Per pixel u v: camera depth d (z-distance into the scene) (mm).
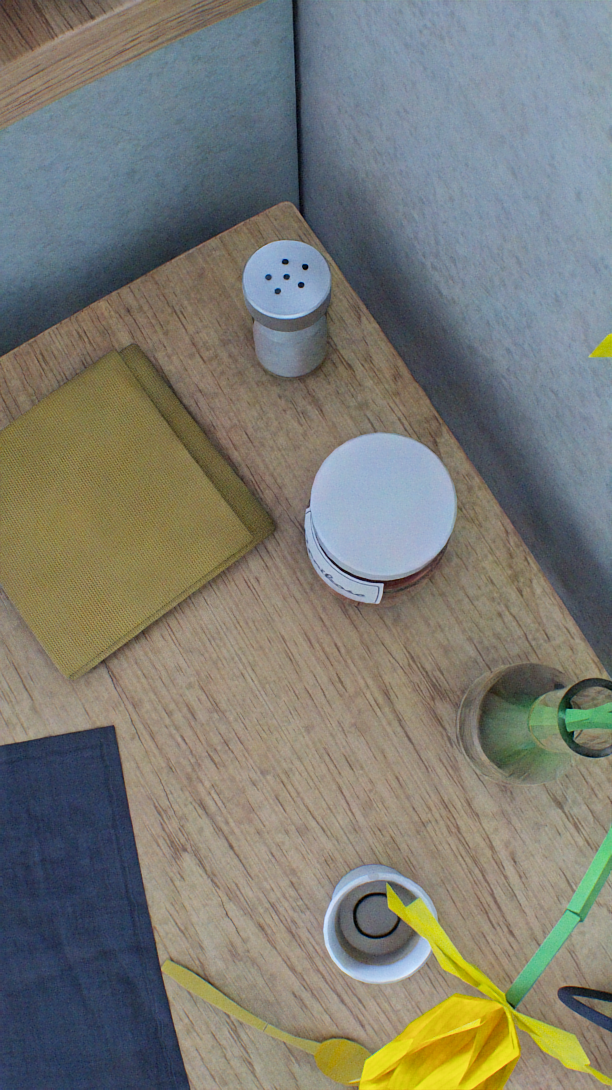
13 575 458
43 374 498
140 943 432
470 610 470
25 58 352
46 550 461
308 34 435
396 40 359
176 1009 425
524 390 451
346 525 391
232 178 535
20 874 439
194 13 382
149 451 473
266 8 412
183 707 459
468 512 481
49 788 449
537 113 301
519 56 289
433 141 386
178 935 434
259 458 488
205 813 448
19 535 463
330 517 392
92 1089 414
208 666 464
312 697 460
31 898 436
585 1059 143
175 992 427
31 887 437
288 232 517
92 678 462
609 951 431
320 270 423
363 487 395
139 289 509
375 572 387
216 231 580
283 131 518
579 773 452
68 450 473
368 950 404
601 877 187
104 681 462
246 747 455
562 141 297
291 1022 424
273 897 439
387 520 391
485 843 444
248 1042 422
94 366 485
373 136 441
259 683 462
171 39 390
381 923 410
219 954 432
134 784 451
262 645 466
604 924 434
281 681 462
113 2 356
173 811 448
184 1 371
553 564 551
